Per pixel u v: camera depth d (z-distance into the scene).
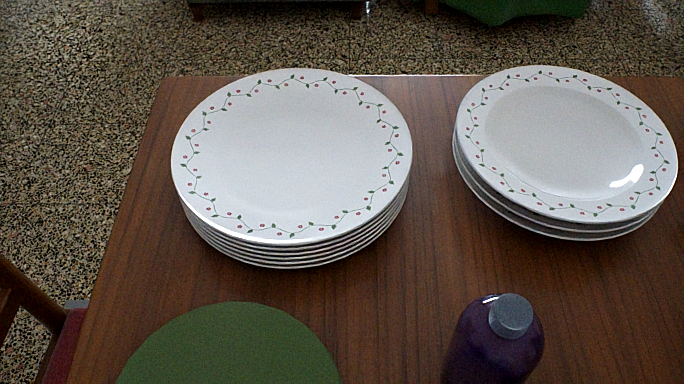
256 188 0.529
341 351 0.471
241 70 1.909
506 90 0.597
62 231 1.477
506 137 0.578
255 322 0.470
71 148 1.677
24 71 1.925
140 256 0.534
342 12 2.132
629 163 0.542
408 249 0.537
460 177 0.595
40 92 1.849
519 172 0.543
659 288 0.506
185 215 0.565
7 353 1.254
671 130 0.639
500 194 0.518
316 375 0.440
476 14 1.896
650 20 2.096
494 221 0.557
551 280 0.513
